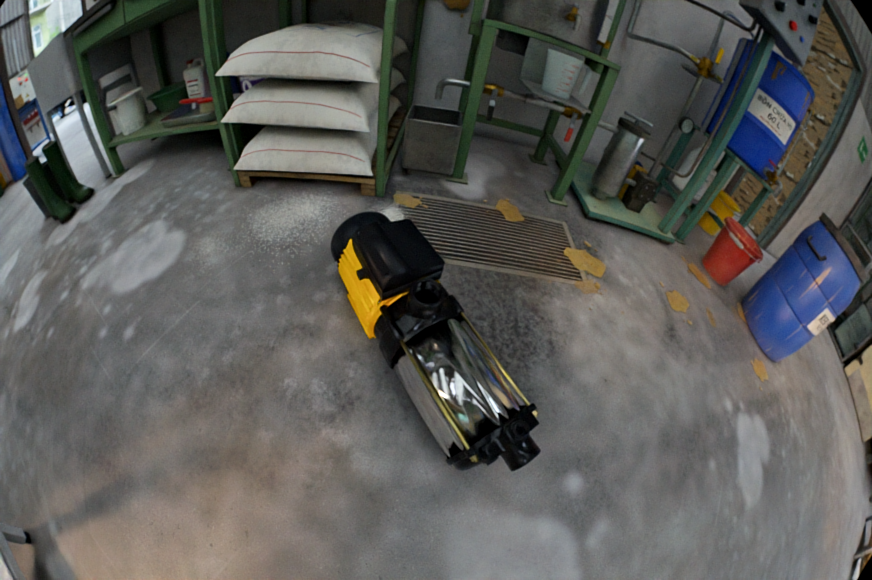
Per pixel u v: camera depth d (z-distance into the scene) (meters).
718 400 0.560
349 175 0.817
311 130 0.737
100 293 0.504
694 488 0.409
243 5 0.754
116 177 0.850
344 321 0.588
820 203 0.893
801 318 0.513
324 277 0.651
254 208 0.775
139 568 0.193
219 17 0.482
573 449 0.475
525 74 0.669
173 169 0.897
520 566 0.338
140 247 0.624
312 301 0.607
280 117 0.635
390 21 0.469
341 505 0.379
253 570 0.278
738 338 0.731
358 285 0.503
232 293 0.587
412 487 0.414
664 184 1.136
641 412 0.531
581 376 0.577
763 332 0.699
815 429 0.460
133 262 0.588
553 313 0.675
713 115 0.735
